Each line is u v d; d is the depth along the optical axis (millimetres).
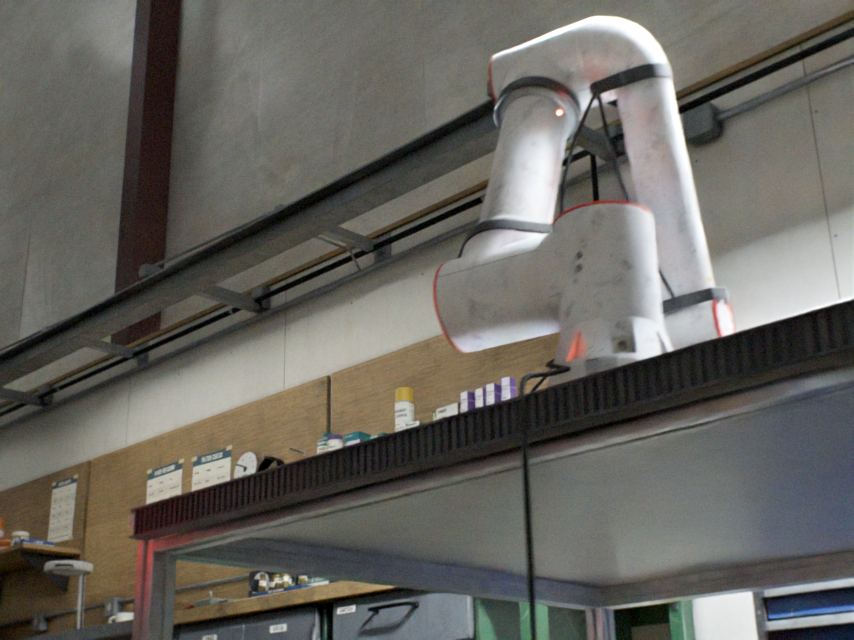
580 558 2132
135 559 5404
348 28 5750
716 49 4105
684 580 2348
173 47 6861
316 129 5720
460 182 4902
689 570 2294
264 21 6336
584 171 4036
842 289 3249
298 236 4189
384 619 3153
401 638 3092
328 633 3345
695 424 1159
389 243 4588
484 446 1265
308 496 1475
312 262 5001
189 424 5356
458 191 4896
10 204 8156
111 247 6923
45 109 8084
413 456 1334
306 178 5681
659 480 1559
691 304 1549
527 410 1232
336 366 4740
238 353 5252
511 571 2255
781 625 2466
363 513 1716
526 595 2309
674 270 1564
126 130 7176
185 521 1620
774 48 3587
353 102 5560
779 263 3408
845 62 3376
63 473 6077
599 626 2464
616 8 4501
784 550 2101
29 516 6225
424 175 3780
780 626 2467
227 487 1577
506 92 1620
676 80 4206
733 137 3630
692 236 1568
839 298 3250
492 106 3586
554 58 1629
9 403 6747
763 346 1052
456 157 3673
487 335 1400
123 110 7267
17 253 7864
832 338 1009
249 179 6043
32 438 6458
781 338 1040
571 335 1295
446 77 5123
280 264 5677
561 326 1325
